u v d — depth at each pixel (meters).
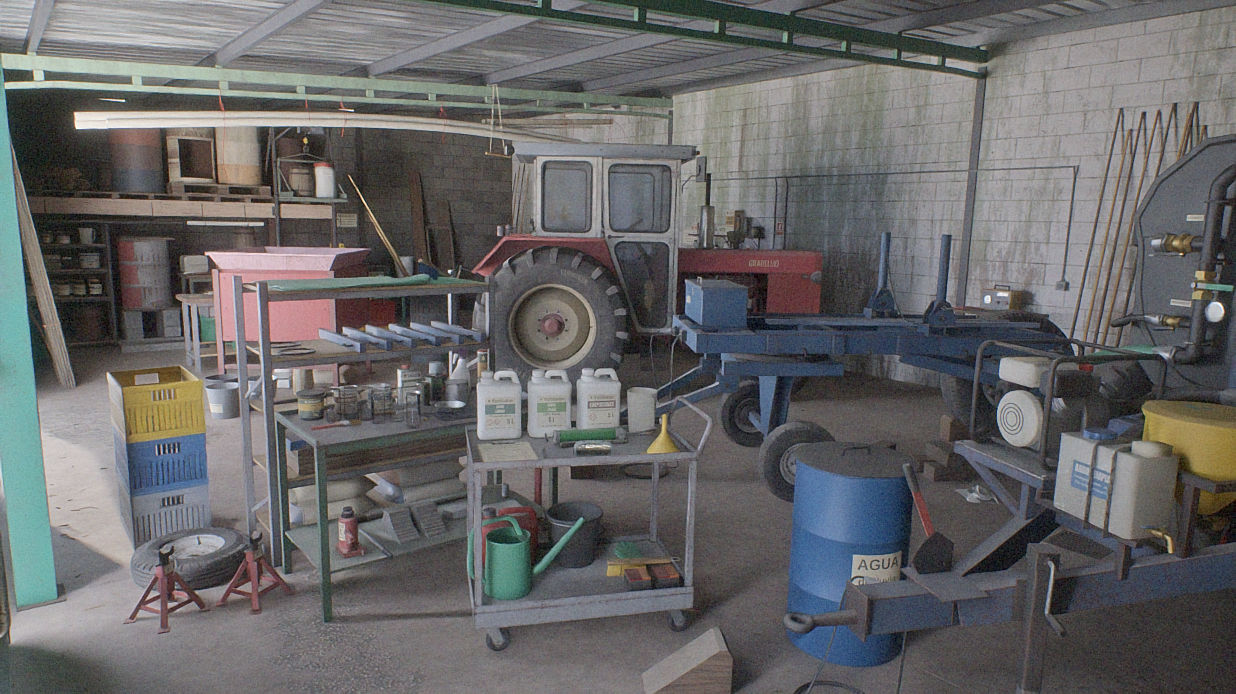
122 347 9.494
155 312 11.199
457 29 6.953
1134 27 6.796
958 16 6.426
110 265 9.779
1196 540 3.838
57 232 9.619
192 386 4.044
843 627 3.080
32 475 3.357
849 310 9.305
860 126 8.975
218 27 6.591
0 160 3.141
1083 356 2.732
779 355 5.068
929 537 2.562
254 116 7.913
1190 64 6.509
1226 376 3.001
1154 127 6.693
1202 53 6.440
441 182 14.020
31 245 7.243
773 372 5.079
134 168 9.804
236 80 7.764
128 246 9.938
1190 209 3.127
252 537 3.494
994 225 7.886
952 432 6.383
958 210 8.162
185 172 10.630
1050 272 7.509
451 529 3.810
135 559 3.632
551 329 7.274
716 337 4.850
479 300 7.109
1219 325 3.019
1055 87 7.331
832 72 9.201
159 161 10.055
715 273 8.079
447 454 4.352
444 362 9.262
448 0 4.249
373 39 7.315
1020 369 2.917
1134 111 6.854
